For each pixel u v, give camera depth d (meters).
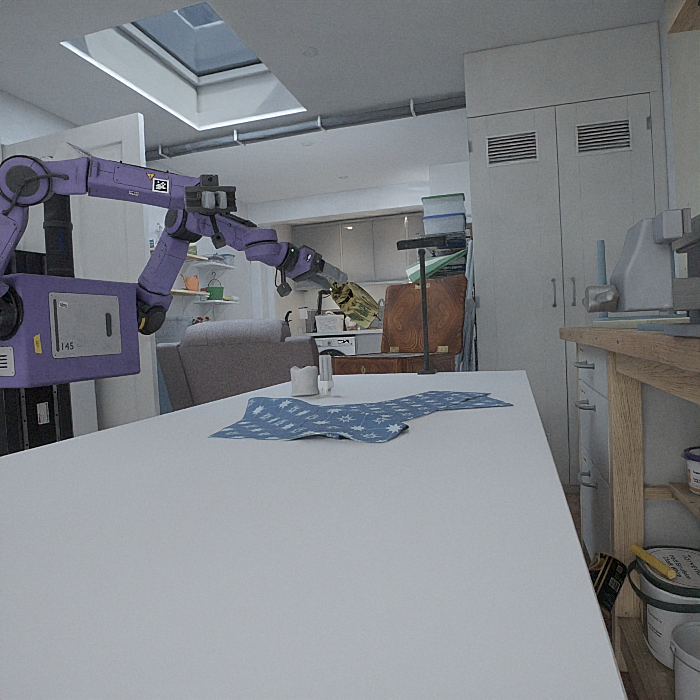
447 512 0.440
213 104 3.487
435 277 3.417
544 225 2.618
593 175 2.542
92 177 0.985
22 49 2.403
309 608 0.296
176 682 0.234
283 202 5.462
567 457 2.640
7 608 0.306
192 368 2.790
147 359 2.523
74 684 0.234
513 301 2.678
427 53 2.674
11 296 1.050
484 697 0.215
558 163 2.584
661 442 1.276
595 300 0.556
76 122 3.265
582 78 2.532
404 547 0.373
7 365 1.075
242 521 0.443
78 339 1.184
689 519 1.266
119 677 0.239
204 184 0.978
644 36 2.444
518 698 0.213
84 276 2.636
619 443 1.256
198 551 0.383
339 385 1.543
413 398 1.136
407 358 2.112
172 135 3.585
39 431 1.283
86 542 0.408
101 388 2.627
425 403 1.055
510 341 2.692
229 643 0.264
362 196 5.222
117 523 0.450
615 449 1.260
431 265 3.358
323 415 0.860
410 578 0.326
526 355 2.673
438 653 0.248
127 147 2.501
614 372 1.252
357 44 2.557
